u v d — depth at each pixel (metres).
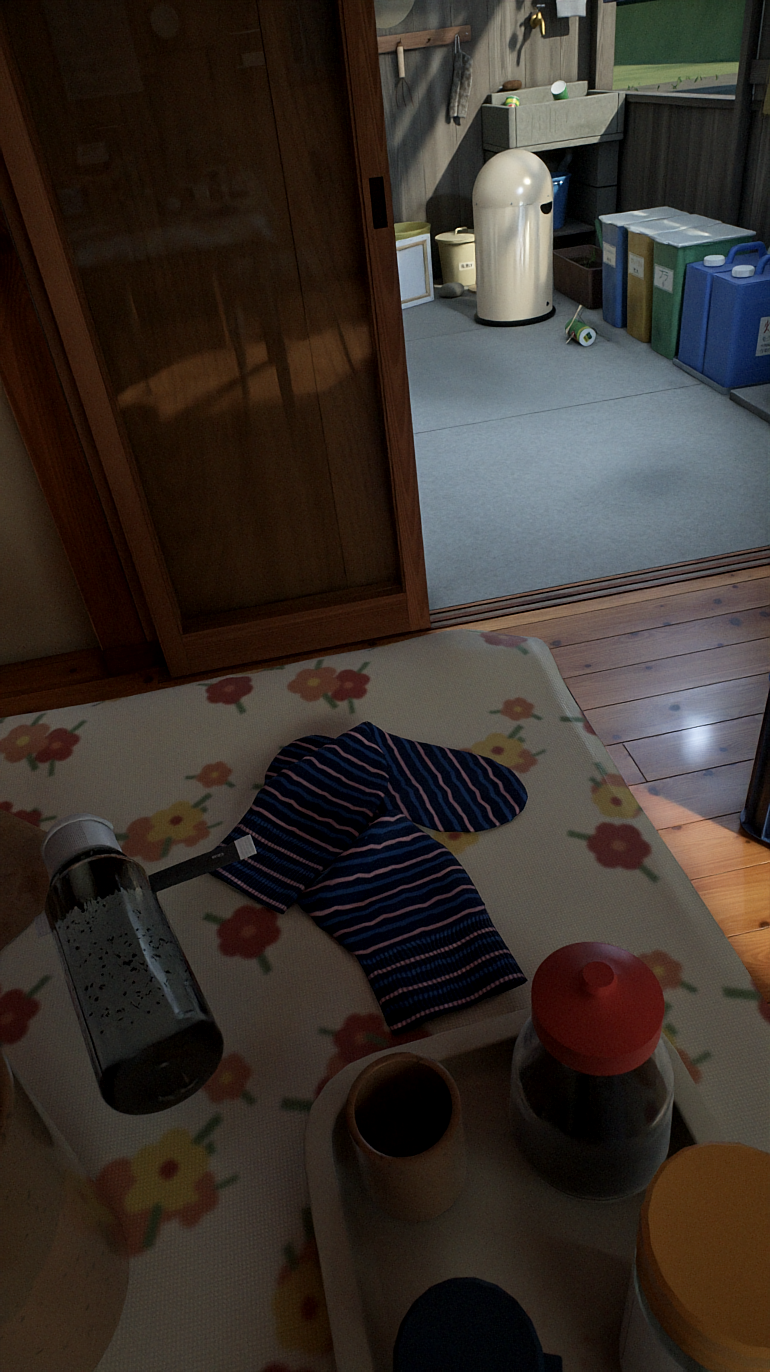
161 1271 0.307
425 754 0.509
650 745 1.520
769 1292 0.192
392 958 0.398
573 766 0.491
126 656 1.875
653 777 1.457
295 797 0.485
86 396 1.478
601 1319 0.279
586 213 4.314
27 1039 0.388
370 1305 0.287
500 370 3.272
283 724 0.544
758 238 3.165
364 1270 0.295
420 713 0.541
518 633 1.846
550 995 0.274
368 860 0.434
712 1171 0.213
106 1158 0.342
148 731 0.552
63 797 0.517
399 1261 0.299
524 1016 0.352
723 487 2.288
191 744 0.539
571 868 0.433
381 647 0.602
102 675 1.894
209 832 0.481
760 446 2.469
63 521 1.680
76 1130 0.352
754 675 1.645
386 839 0.442
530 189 3.427
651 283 3.204
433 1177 0.287
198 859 0.429
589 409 2.847
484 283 3.698
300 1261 0.305
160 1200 0.326
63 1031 0.390
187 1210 0.322
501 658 0.567
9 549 1.817
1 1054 0.249
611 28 4.035
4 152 1.257
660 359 3.172
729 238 2.912
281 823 0.474
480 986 0.380
